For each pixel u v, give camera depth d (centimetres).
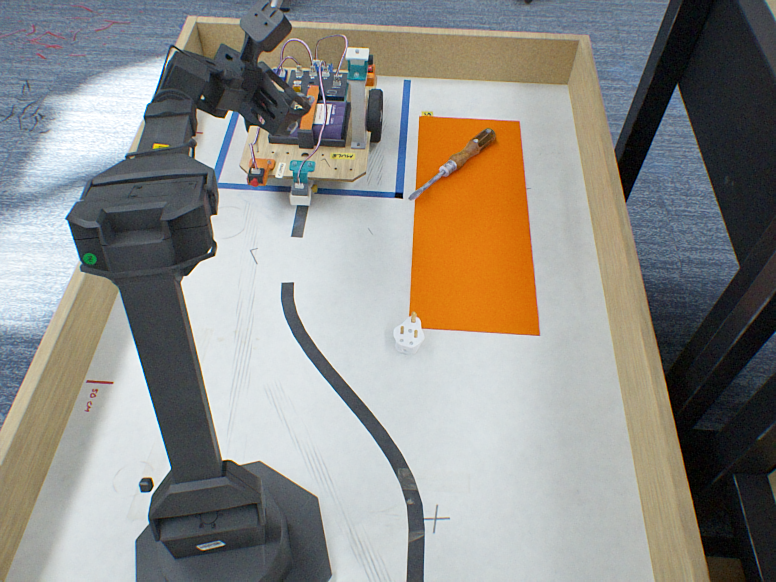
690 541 66.2
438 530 75.8
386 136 117.9
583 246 102.5
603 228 99.1
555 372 88.7
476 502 77.8
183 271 51.2
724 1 104.6
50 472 79.5
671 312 158.9
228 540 64.0
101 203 49.2
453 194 108.8
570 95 125.1
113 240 48.0
